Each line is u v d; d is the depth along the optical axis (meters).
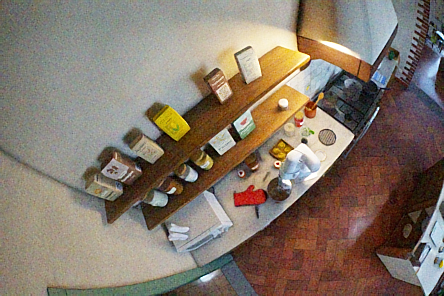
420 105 1.249
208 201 1.177
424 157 1.015
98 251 0.574
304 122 1.421
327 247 1.412
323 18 0.592
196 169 1.055
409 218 0.859
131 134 0.742
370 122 1.234
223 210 1.333
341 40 0.579
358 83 1.144
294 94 1.009
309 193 1.851
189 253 1.253
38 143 0.443
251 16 0.624
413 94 1.395
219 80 0.656
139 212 1.138
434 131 0.937
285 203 1.170
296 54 0.722
